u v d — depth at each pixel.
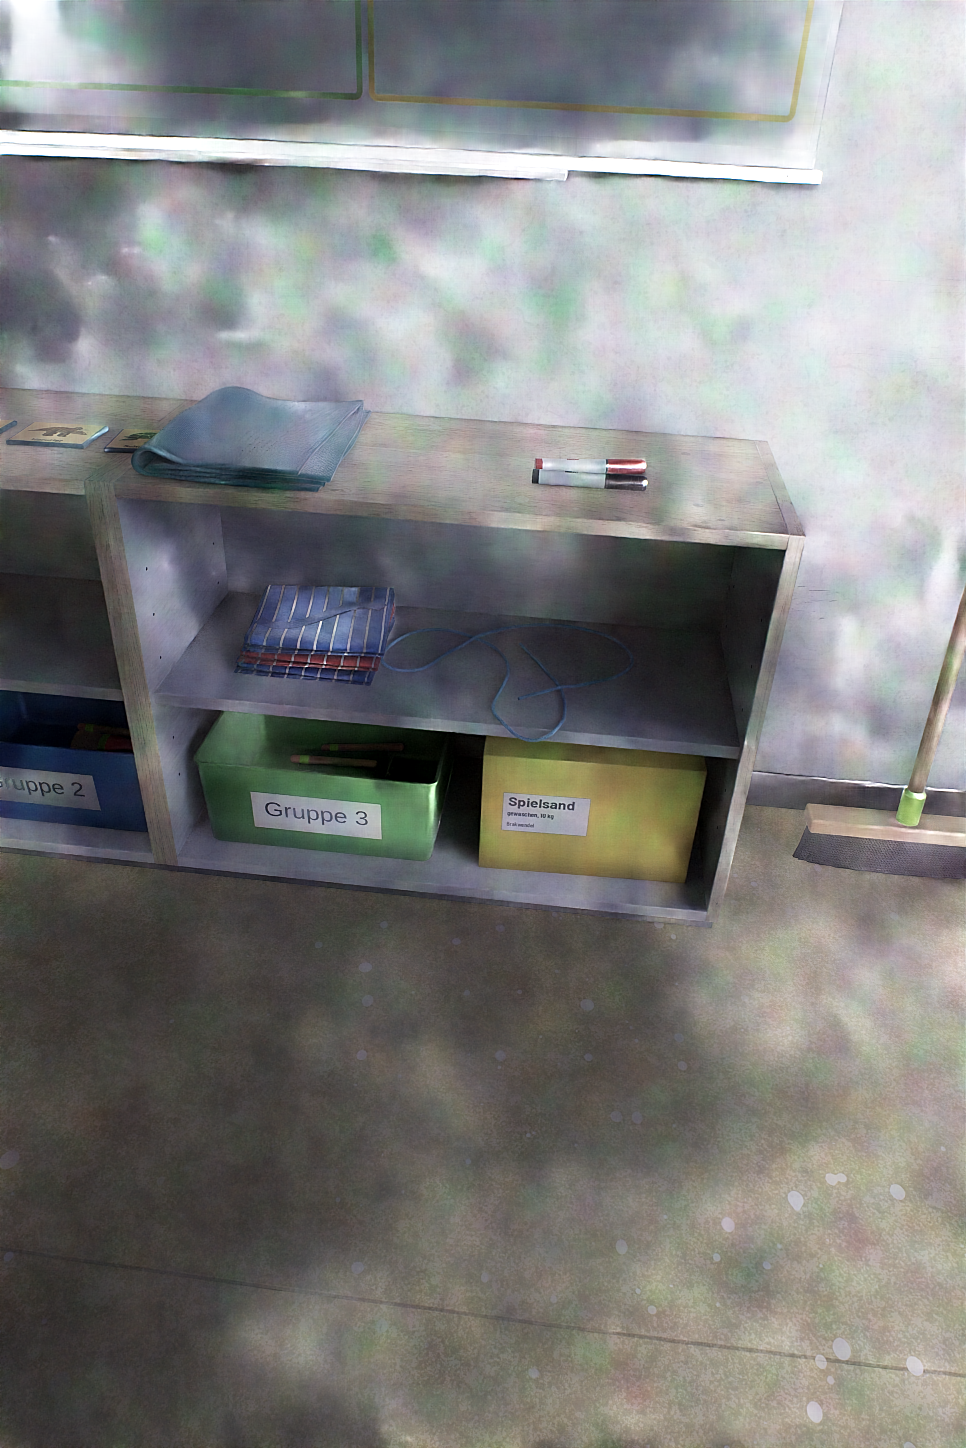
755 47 1.124
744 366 1.335
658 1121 1.195
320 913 1.463
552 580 1.513
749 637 1.284
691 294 1.294
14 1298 0.994
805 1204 1.113
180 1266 1.029
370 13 1.146
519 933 1.445
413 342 1.365
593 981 1.375
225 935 1.419
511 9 1.130
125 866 1.529
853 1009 1.351
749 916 1.493
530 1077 1.241
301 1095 1.206
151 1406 0.919
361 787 1.404
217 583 1.529
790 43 1.118
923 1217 1.105
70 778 1.455
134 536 1.224
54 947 1.387
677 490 1.204
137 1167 1.119
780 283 1.275
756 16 1.108
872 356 1.311
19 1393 0.923
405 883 1.445
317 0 1.145
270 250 1.320
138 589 1.250
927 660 1.539
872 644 1.535
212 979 1.351
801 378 1.336
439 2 1.133
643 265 1.282
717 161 1.190
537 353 1.355
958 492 1.395
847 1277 1.046
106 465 1.201
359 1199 1.099
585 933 1.451
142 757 1.372
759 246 1.255
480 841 1.446
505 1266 1.043
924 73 1.137
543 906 1.481
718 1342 0.987
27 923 1.422
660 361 1.344
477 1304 1.010
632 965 1.402
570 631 1.513
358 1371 0.953
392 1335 0.981
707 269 1.276
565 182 1.240
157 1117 1.173
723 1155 1.161
